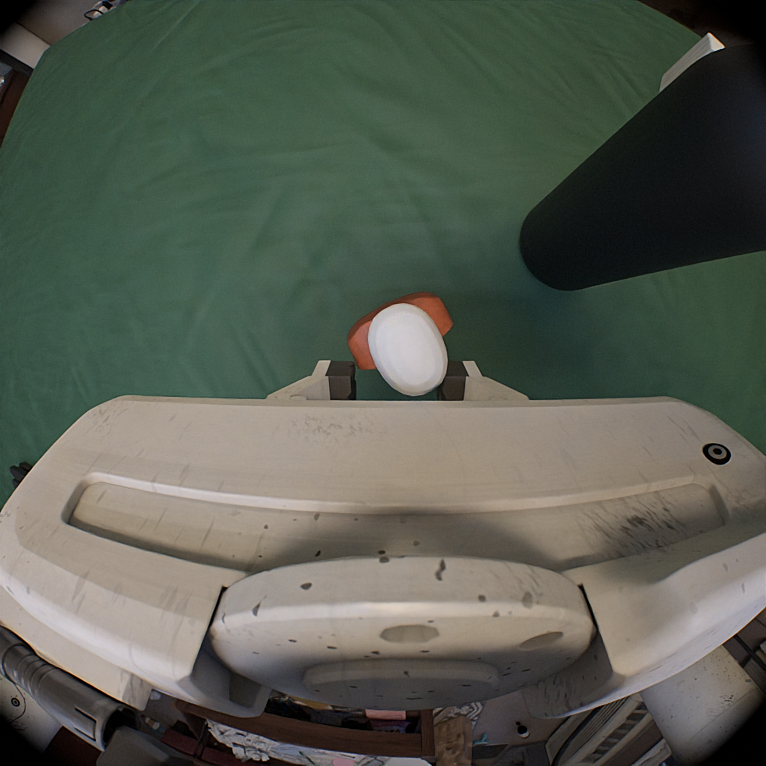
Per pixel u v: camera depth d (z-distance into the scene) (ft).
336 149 0.775
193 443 0.234
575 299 0.782
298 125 0.771
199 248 0.829
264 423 0.260
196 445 0.232
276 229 0.811
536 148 0.738
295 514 0.189
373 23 0.708
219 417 0.266
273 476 0.207
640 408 0.261
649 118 0.241
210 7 0.711
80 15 1.402
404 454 0.226
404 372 0.342
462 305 0.805
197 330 0.856
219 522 0.179
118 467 0.203
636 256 0.397
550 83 0.701
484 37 0.693
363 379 0.842
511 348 0.809
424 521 0.184
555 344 0.800
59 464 0.195
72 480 0.184
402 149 0.765
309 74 0.747
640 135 0.264
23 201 0.849
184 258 0.835
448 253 0.792
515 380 0.817
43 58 0.745
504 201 0.765
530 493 0.187
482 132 0.744
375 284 0.813
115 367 0.889
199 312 0.850
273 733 2.559
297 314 0.833
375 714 3.229
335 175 0.785
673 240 0.305
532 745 4.033
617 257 0.437
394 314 0.346
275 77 0.752
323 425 0.257
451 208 0.777
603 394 0.805
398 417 0.266
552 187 0.749
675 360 0.775
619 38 0.634
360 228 0.798
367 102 0.752
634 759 2.161
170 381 0.879
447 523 0.182
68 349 0.899
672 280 0.749
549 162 0.740
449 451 0.227
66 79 0.767
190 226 0.823
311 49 0.733
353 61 0.734
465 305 0.804
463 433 0.245
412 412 0.272
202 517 0.182
